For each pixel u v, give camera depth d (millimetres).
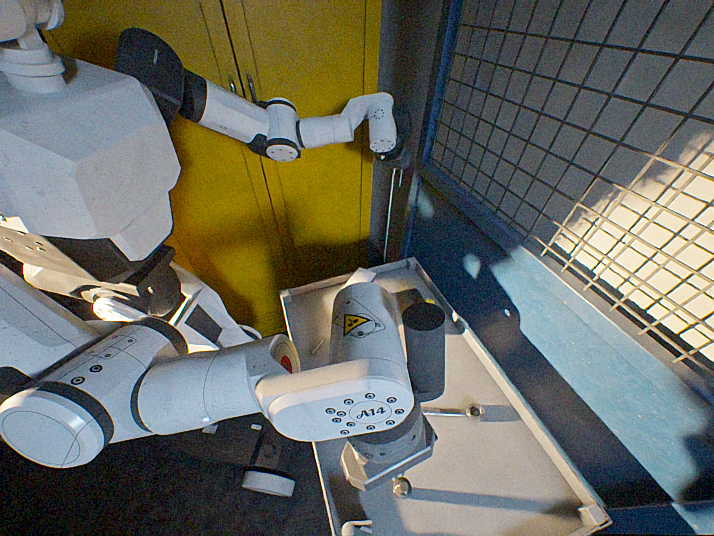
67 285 565
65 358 254
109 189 376
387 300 263
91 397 221
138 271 559
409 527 419
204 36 646
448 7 616
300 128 685
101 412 222
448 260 880
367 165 1014
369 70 803
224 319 787
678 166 347
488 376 582
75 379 223
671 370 395
